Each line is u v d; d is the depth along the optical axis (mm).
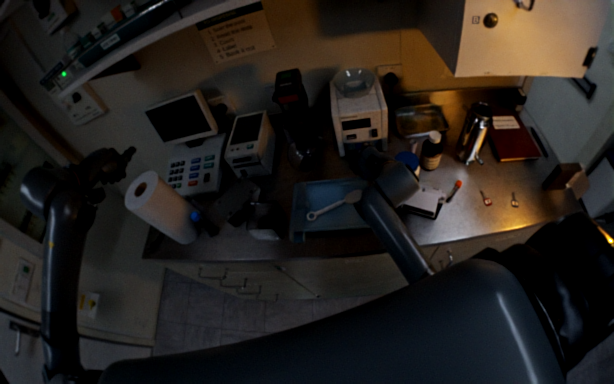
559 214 532
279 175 797
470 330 85
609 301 81
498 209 590
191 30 611
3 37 354
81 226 249
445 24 448
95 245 1111
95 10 474
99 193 286
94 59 434
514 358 72
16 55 459
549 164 622
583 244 114
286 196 746
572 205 532
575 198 539
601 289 89
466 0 337
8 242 555
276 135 894
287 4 581
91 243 1084
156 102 748
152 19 399
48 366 181
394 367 83
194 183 806
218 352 109
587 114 1147
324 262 707
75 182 290
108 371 98
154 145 1008
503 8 334
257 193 716
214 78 763
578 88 1180
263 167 765
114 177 417
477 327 84
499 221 572
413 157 608
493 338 80
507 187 618
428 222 617
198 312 1466
